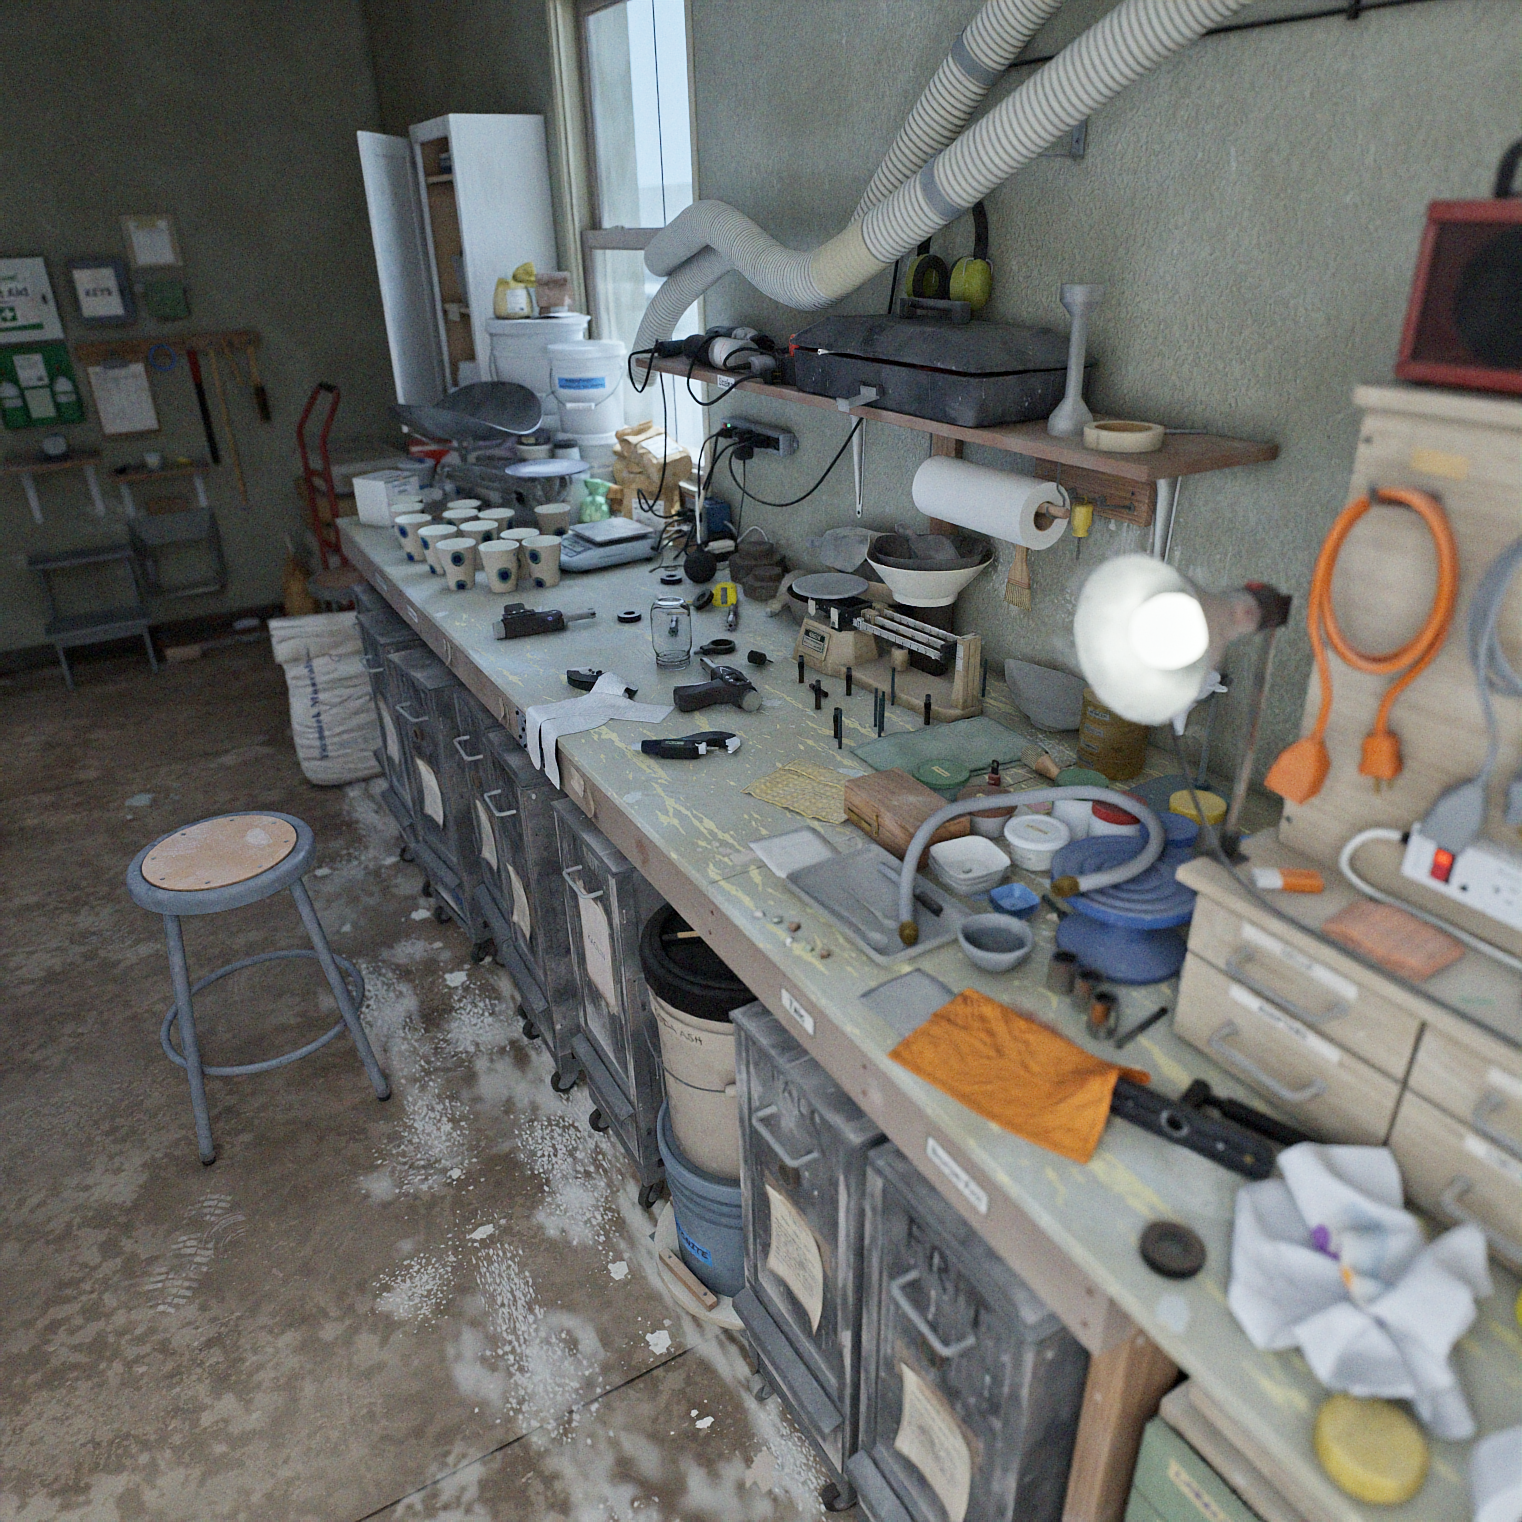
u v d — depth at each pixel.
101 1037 2.631
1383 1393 0.776
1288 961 1.028
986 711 1.961
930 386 1.692
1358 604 1.010
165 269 4.594
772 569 2.570
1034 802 1.516
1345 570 1.013
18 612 4.789
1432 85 1.220
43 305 4.334
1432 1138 0.940
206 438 4.909
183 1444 1.735
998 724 1.886
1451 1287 0.796
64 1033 2.647
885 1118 1.205
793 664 2.186
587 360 3.084
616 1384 1.818
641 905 1.846
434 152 3.584
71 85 4.211
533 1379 1.829
